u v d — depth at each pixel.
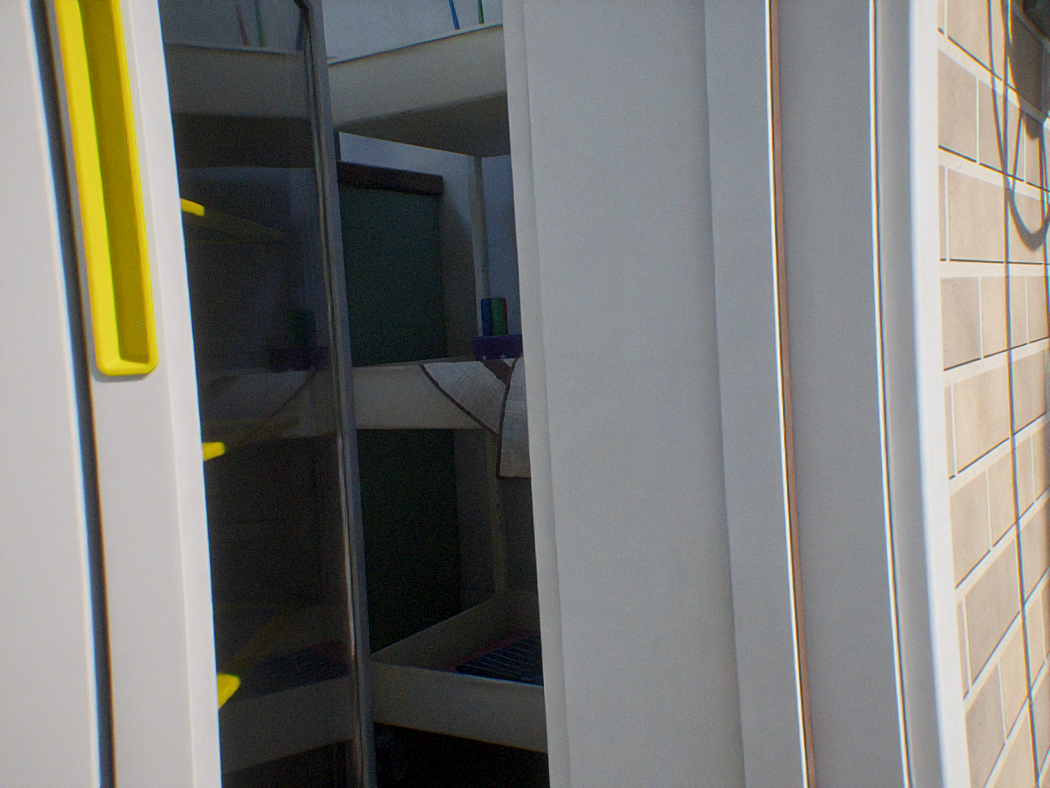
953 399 0.716
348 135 1.690
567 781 0.696
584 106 0.642
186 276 0.606
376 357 1.478
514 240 1.546
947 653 0.584
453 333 1.617
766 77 0.572
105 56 0.574
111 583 0.578
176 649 0.579
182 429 0.585
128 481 0.575
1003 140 0.874
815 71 0.571
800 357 0.586
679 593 0.636
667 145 0.617
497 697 1.167
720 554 0.620
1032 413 0.982
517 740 1.158
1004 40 0.871
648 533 0.643
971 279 0.770
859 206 0.564
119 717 0.583
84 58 0.568
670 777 0.650
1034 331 1.000
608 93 0.633
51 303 0.570
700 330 0.615
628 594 0.654
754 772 0.609
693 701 0.638
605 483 0.656
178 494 0.575
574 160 0.649
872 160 0.560
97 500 0.593
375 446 1.473
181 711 0.581
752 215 0.581
